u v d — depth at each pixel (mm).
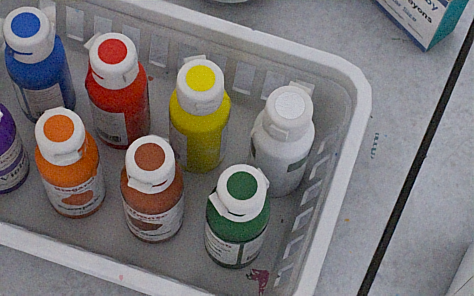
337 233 596
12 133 540
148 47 608
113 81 527
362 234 597
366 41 649
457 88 638
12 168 565
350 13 656
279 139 526
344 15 655
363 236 596
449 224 602
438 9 600
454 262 592
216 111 539
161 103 620
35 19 528
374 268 609
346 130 567
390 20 655
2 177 567
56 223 587
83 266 521
